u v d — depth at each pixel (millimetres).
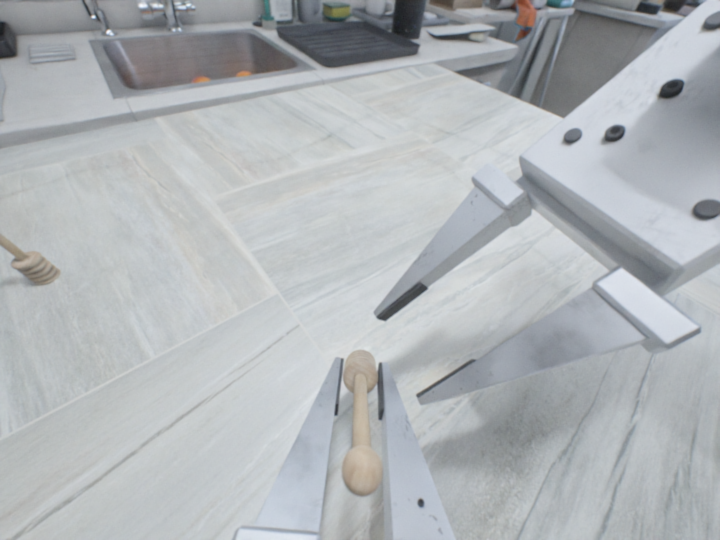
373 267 301
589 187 106
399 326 259
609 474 198
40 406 200
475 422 213
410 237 333
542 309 282
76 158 385
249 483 182
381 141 472
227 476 183
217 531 167
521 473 195
